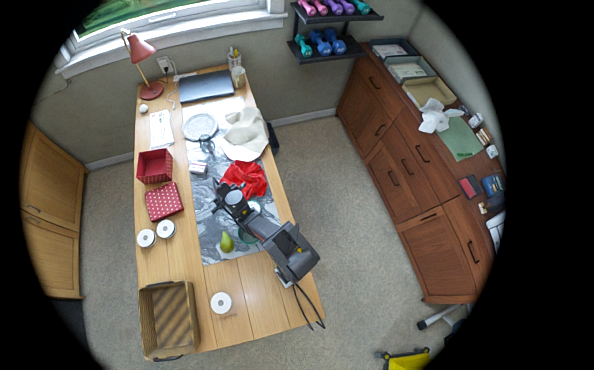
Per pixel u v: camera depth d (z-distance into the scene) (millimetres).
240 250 870
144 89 1244
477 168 996
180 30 1062
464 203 953
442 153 1033
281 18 1157
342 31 1328
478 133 1073
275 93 1707
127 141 1731
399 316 1381
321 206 1734
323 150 1959
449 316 1349
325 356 1294
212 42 1203
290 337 1349
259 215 693
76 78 1113
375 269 1524
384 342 1313
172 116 1173
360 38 1403
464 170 991
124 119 1520
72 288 1303
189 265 848
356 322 1378
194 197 967
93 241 1611
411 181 1306
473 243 924
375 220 1681
